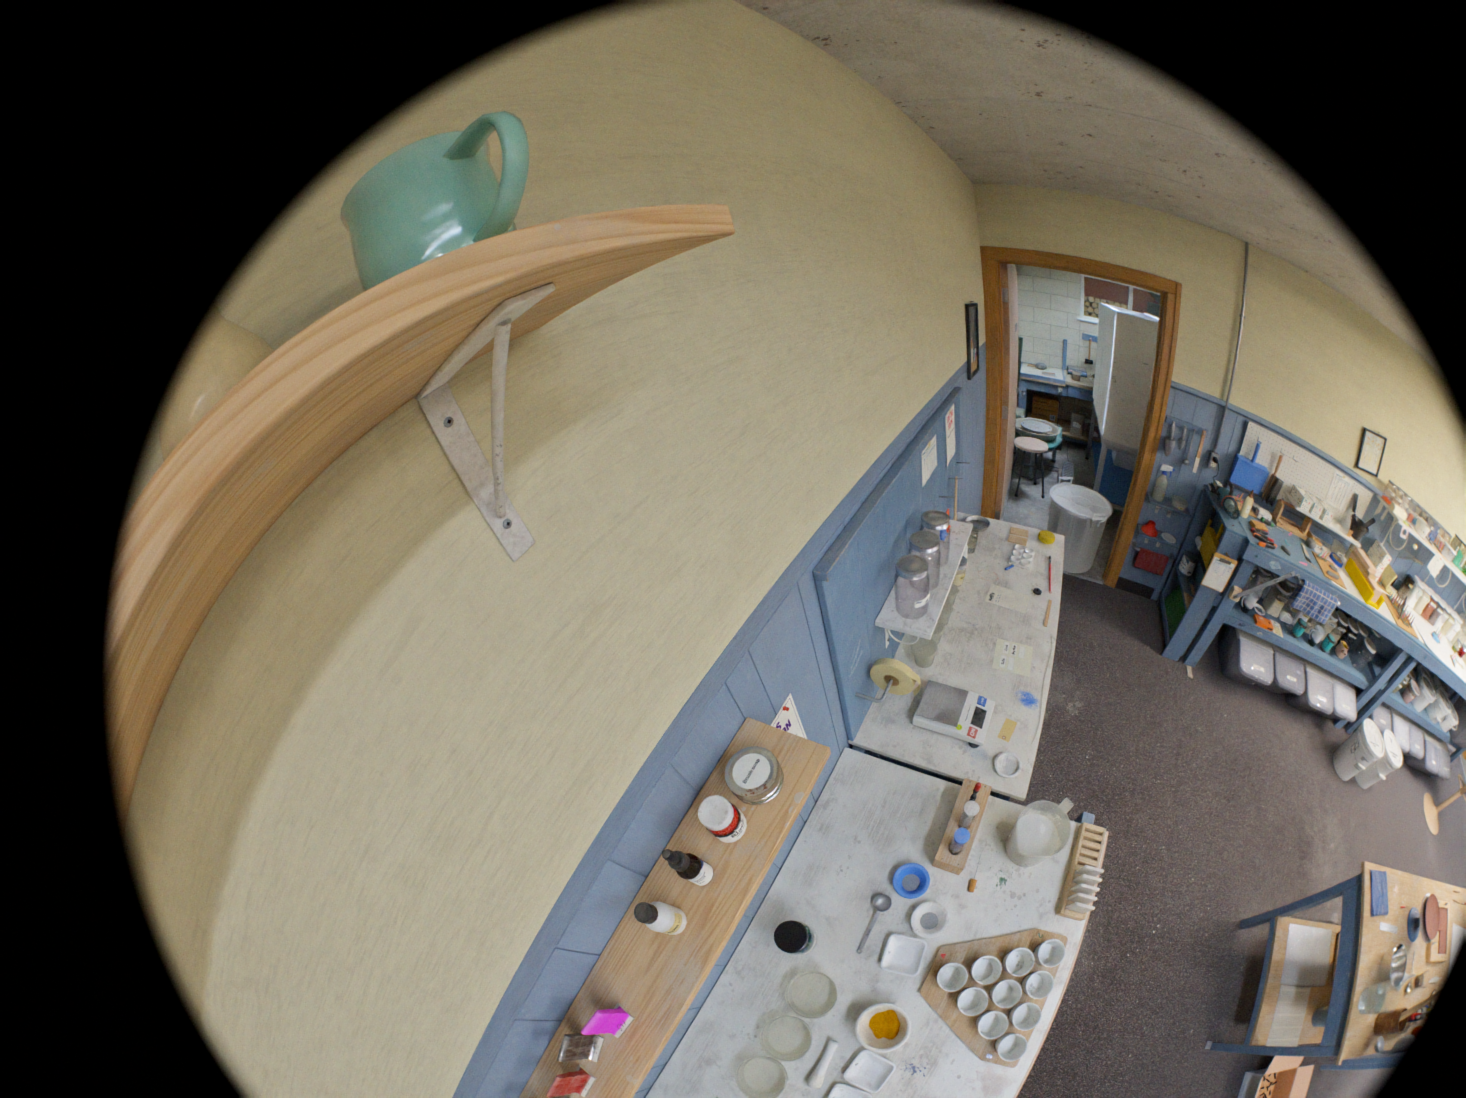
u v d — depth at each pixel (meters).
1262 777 1.434
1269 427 1.023
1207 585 1.553
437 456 0.180
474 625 0.249
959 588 1.434
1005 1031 0.595
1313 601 1.050
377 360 0.051
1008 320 1.614
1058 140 0.333
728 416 0.419
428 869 0.232
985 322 1.600
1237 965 0.952
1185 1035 0.871
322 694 0.145
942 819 0.976
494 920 0.297
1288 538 1.184
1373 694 0.977
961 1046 0.638
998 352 1.715
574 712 0.360
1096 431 3.460
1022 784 0.983
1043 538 1.500
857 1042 0.688
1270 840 1.224
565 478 0.281
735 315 0.359
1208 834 1.402
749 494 0.500
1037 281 2.772
